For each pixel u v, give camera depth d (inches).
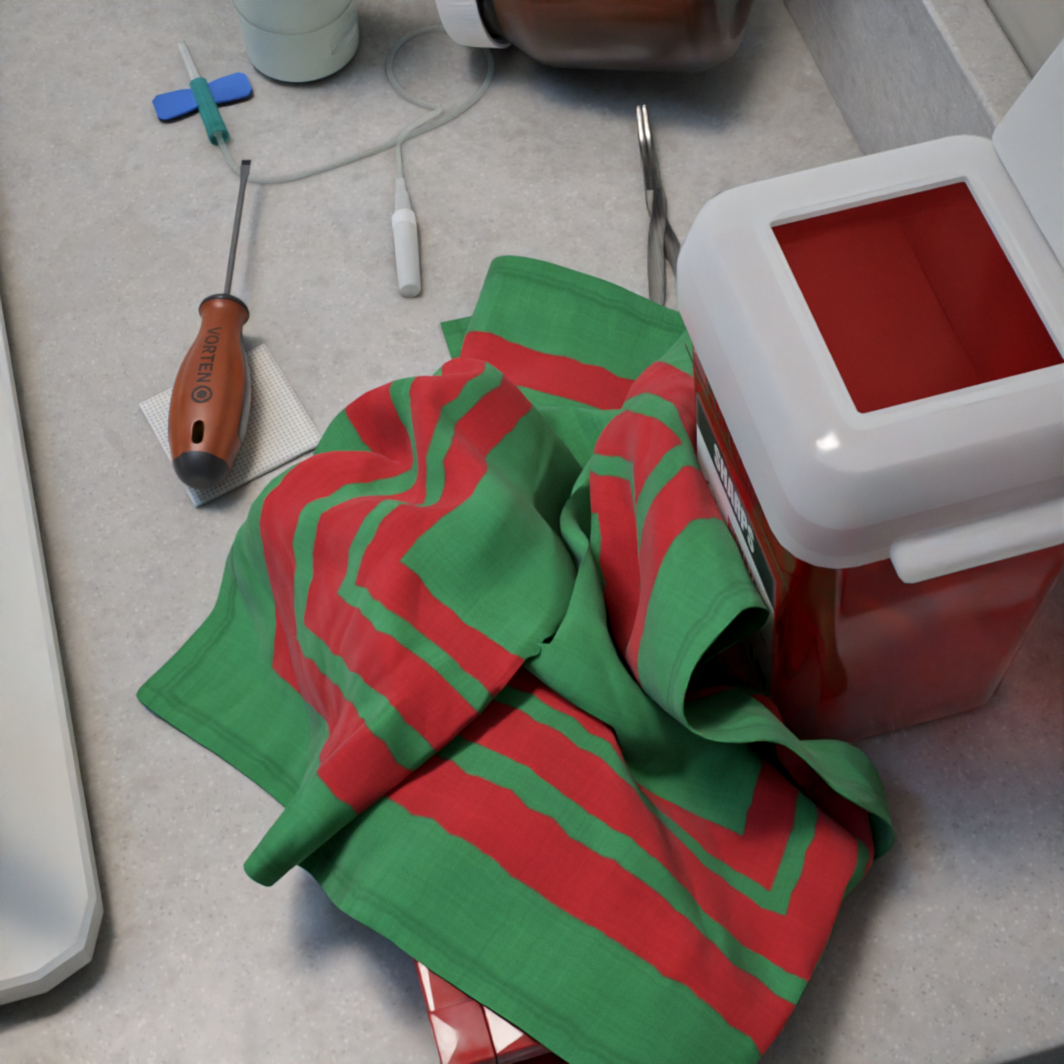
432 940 20.68
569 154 29.70
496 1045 20.11
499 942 20.65
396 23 31.42
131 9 31.80
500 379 24.02
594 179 29.40
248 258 28.76
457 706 21.56
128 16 31.71
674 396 23.78
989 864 23.13
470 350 27.04
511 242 28.76
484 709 22.16
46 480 26.66
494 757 21.65
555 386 26.69
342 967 22.69
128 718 24.59
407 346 27.75
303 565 23.34
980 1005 22.19
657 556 21.78
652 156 29.38
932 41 25.71
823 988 22.36
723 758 22.85
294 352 27.75
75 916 22.30
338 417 24.27
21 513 25.41
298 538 23.27
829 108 30.06
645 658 21.50
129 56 31.20
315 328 27.98
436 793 21.48
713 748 22.84
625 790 21.57
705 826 22.26
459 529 22.31
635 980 20.29
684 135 29.84
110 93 30.75
